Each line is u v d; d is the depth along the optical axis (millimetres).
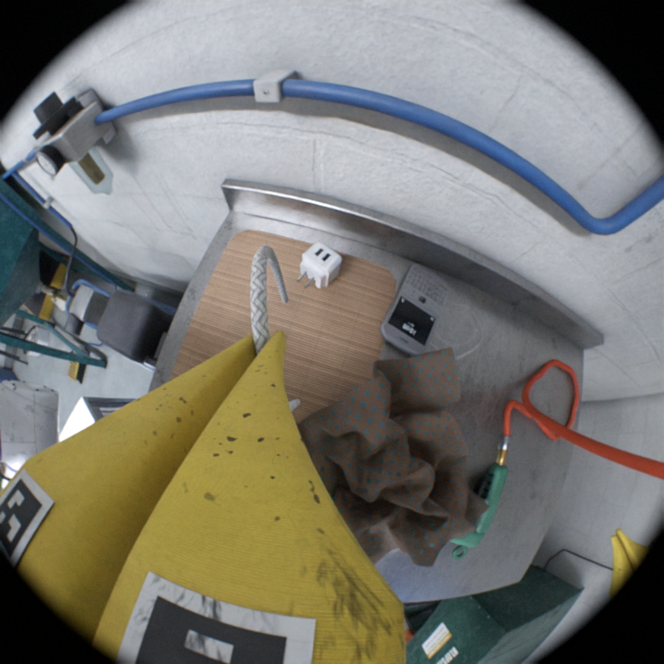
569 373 318
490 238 258
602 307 232
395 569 239
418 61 97
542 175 120
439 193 230
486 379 311
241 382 57
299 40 97
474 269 304
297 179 279
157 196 365
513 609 247
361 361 303
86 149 149
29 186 249
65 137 105
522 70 60
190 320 306
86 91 94
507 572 226
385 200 273
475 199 215
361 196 280
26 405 196
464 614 338
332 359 302
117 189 346
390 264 342
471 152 163
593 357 370
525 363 321
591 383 501
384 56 101
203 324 302
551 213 171
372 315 317
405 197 256
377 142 195
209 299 310
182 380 58
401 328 301
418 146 183
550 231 193
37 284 680
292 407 153
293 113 181
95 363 1013
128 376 1116
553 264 233
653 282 113
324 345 305
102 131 155
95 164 206
